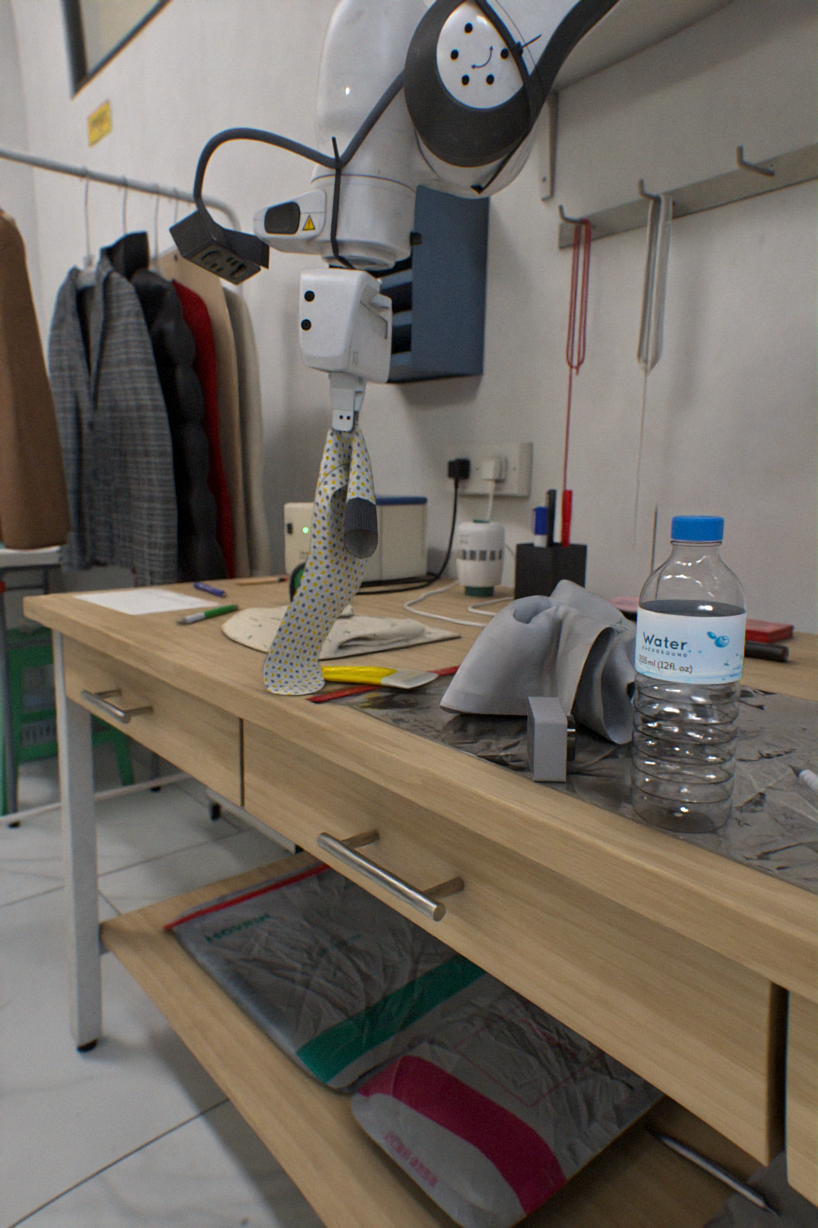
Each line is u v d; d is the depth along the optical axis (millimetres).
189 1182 1170
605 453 1292
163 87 2282
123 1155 1214
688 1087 467
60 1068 1378
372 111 654
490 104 580
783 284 1068
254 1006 1187
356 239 682
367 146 672
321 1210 899
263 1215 1122
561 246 1316
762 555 1118
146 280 1644
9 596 3265
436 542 1612
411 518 1504
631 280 1232
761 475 1109
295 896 1476
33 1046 1428
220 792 886
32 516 1442
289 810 776
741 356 1116
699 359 1161
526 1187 863
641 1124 1007
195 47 2130
